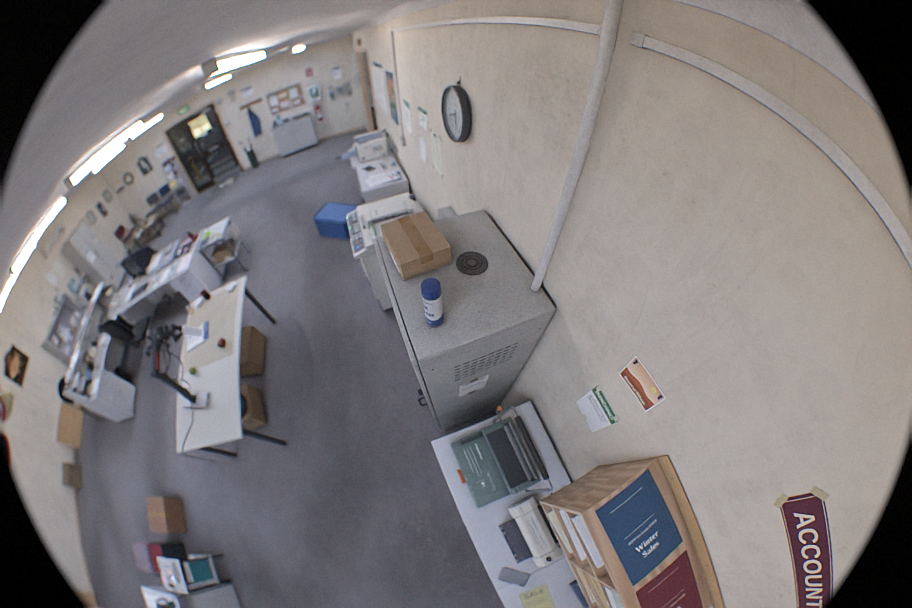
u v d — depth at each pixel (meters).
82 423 1.559
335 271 3.187
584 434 1.018
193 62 0.557
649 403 0.619
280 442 1.985
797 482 0.175
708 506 0.407
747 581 0.200
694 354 0.451
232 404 1.548
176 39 0.212
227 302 2.046
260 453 2.000
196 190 4.885
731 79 0.166
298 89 4.407
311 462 2.011
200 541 1.358
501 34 0.586
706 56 0.183
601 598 0.538
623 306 0.645
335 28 1.726
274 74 3.821
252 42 0.856
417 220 1.066
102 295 1.949
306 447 2.081
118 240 3.486
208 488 1.708
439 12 0.795
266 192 4.452
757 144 0.192
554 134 0.640
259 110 4.338
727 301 0.348
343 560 1.555
